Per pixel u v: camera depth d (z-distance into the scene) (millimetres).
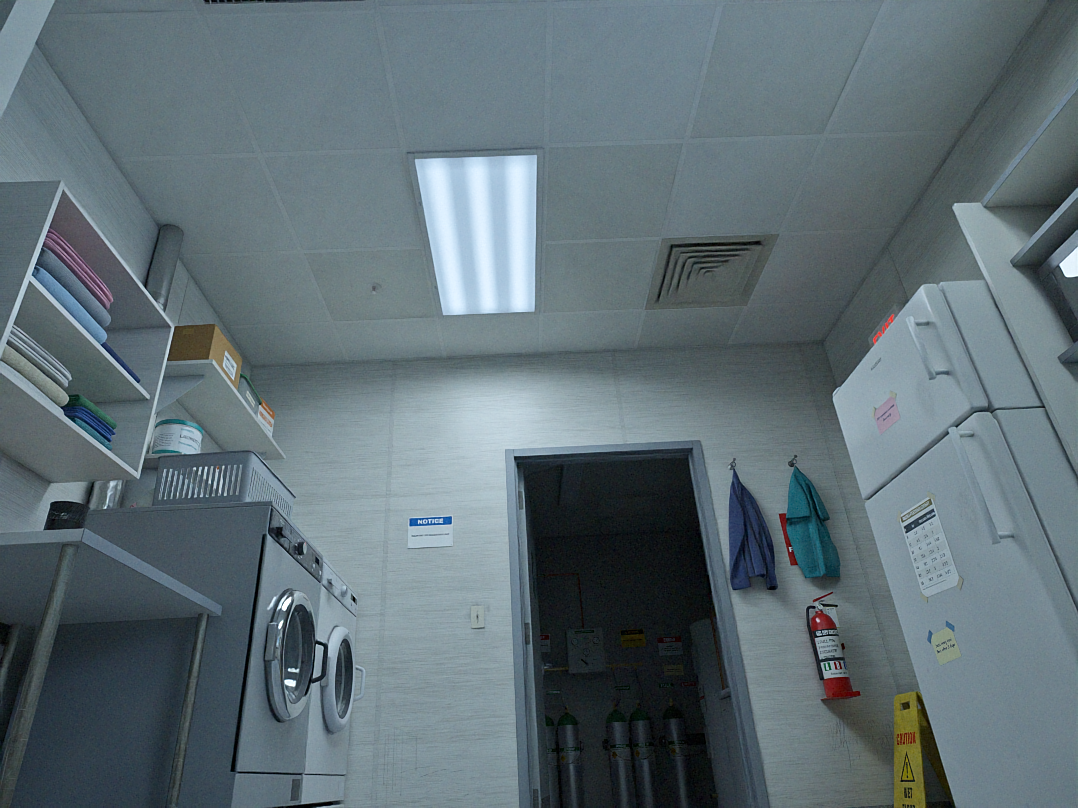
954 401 2040
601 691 6999
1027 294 2108
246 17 2408
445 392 4280
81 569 1708
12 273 1908
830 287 3975
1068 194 2250
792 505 3858
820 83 2776
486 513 3906
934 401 2136
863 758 3330
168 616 2188
